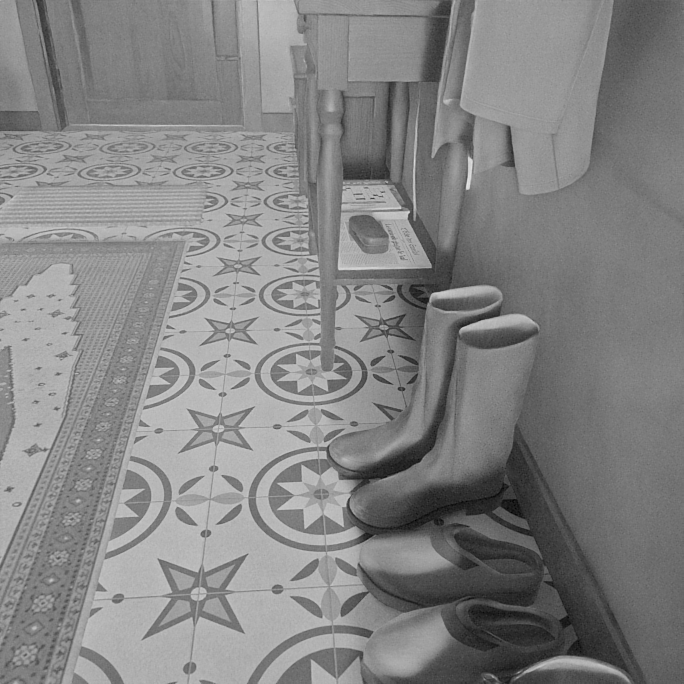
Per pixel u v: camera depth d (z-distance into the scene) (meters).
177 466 1.232
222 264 2.018
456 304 1.134
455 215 1.337
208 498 1.162
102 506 1.132
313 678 0.880
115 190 2.579
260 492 1.178
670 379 0.726
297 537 1.090
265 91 3.382
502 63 0.756
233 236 2.216
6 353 1.543
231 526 1.108
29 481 1.180
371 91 2.415
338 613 0.968
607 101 0.850
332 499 1.168
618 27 0.818
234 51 3.362
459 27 0.847
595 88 0.801
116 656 0.900
